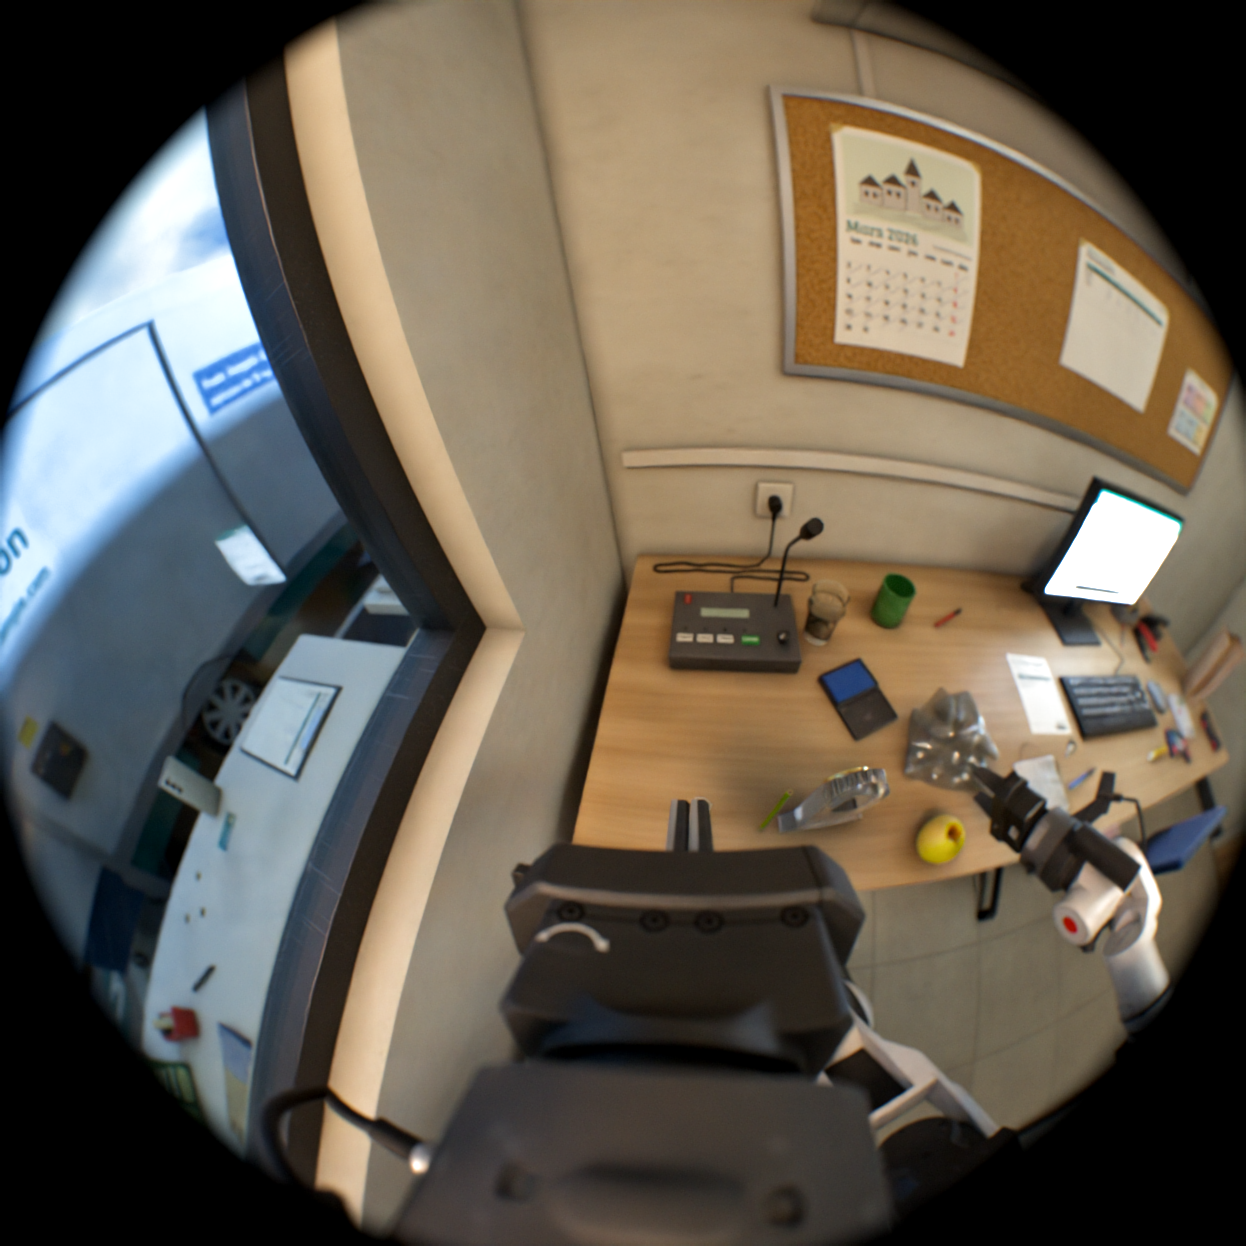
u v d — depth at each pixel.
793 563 0.886
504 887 0.402
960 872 0.355
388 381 0.251
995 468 0.567
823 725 0.591
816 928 0.068
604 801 0.564
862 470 0.675
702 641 0.697
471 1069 0.237
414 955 0.225
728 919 0.078
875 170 0.244
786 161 0.283
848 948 0.077
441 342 0.264
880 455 0.653
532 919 0.093
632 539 0.962
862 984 0.661
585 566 0.720
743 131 0.262
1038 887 0.608
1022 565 0.709
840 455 0.666
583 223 0.433
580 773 0.716
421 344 0.240
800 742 0.579
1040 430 0.452
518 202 0.309
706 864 0.099
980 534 0.698
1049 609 0.615
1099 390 0.296
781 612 0.718
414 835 0.307
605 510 0.841
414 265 0.201
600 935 0.075
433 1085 0.171
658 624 0.811
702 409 0.680
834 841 0.455
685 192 0.371
